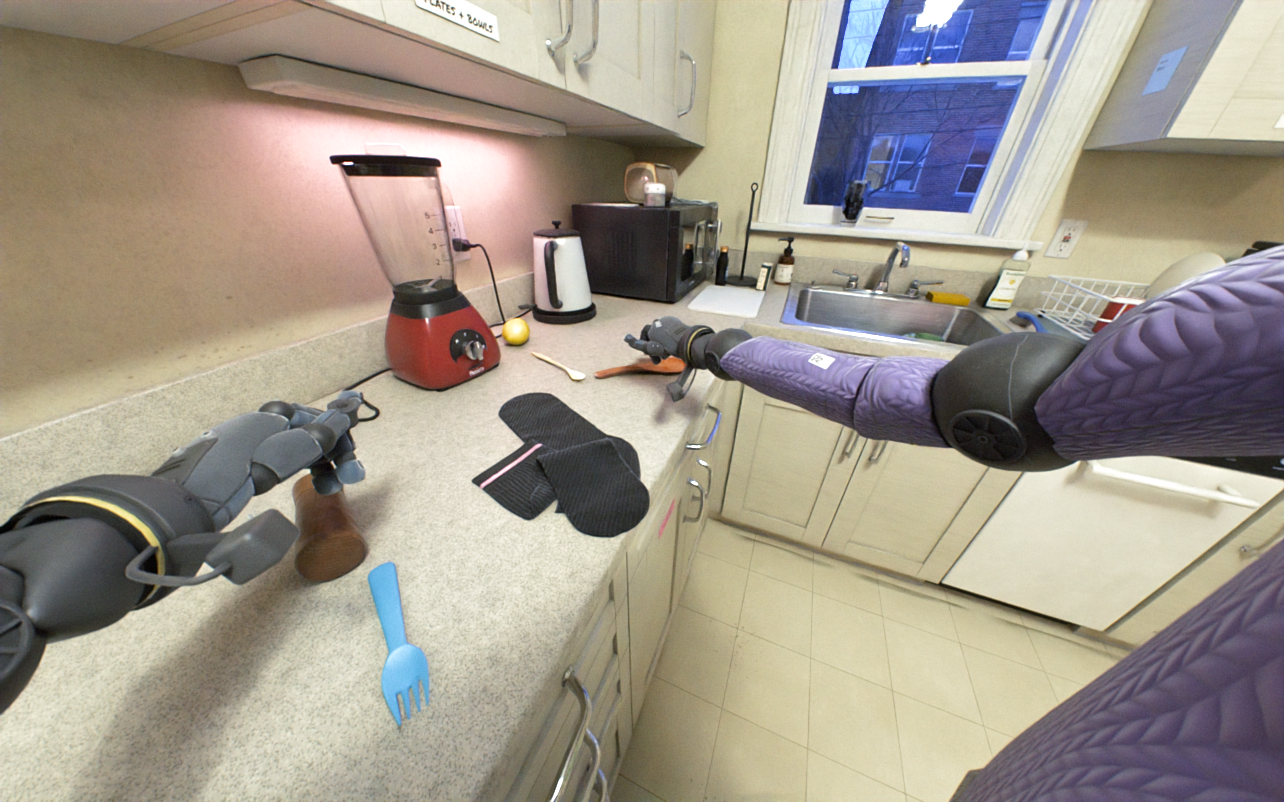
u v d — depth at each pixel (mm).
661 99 895
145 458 438
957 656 1101
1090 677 1050
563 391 648
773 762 888
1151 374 152
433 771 225
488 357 686
